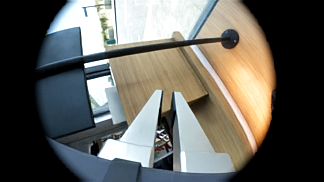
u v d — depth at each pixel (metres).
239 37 0.314
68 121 0.146
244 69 0.330
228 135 0.284
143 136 0.055
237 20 0.301
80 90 0.171
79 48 0.208
